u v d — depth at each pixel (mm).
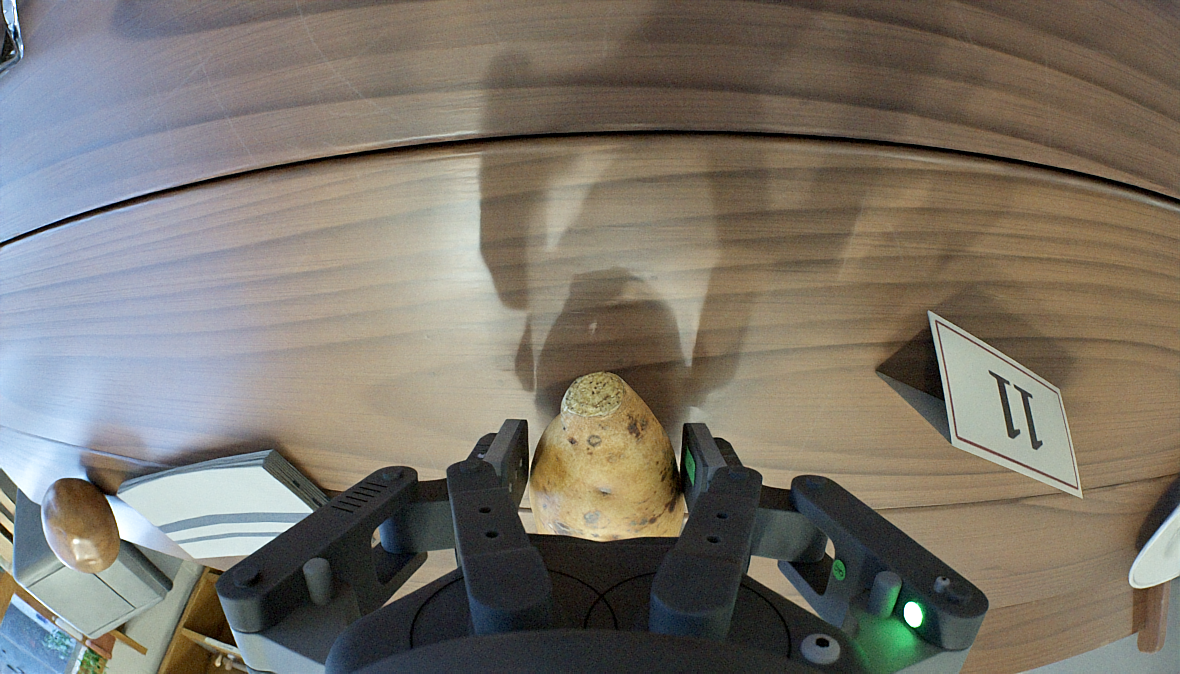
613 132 122
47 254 149
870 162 113
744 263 136
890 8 89
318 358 174
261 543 270
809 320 146
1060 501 204
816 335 150
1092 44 80
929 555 84
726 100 108
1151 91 81
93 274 155
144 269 152
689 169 120
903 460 186
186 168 126
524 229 135
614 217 131
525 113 114
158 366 188
